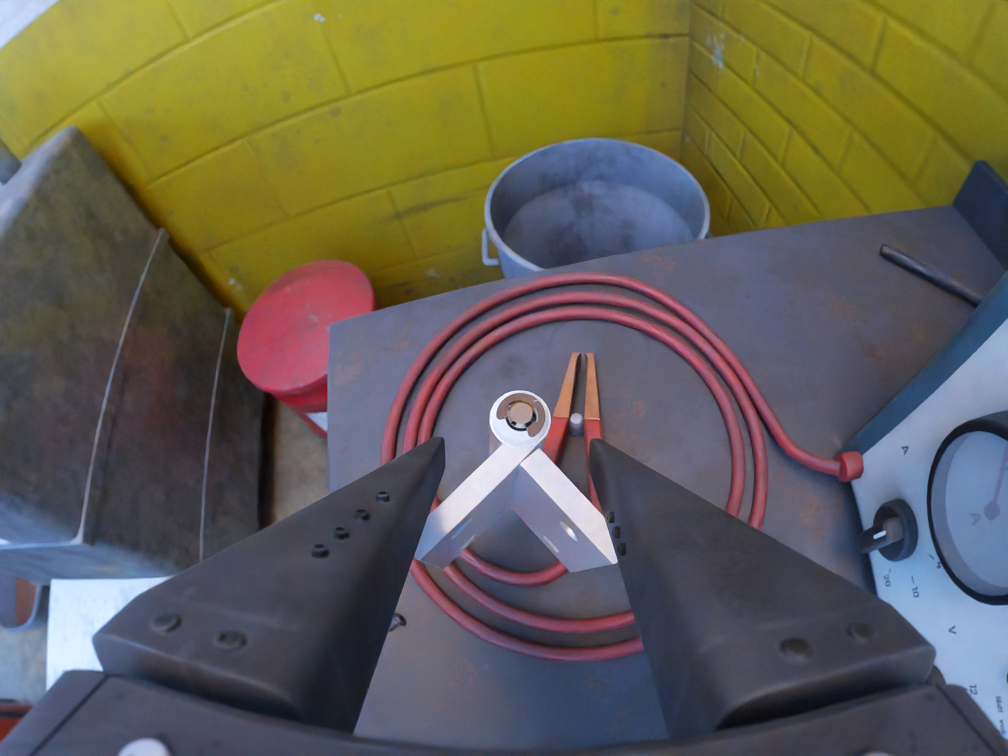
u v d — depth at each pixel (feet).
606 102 3.082
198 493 2.952
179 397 2.986
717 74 2.504
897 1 1.001
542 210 3.498
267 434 4.470
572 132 3.281
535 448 0.478
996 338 0.358
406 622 0.789
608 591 0.773
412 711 0.706
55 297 1.907
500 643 0.733
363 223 3.684
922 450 0.514
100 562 2.154
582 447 0.915
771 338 0.962
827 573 0.217
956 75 0.917
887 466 0.604
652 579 0.265
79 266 2.115
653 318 1.033
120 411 2.345
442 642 0.768
